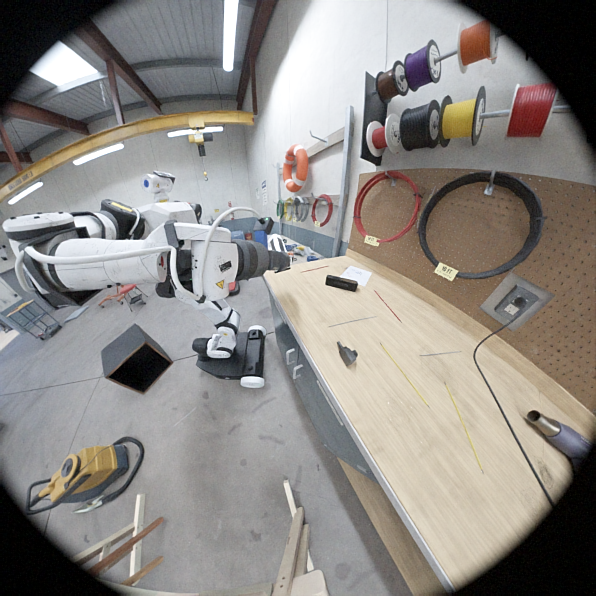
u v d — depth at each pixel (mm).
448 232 324
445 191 265
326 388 277
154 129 918
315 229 1260
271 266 302
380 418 192
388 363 290
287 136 1054
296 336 413
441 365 247
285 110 866
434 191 314
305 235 1474
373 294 545
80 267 68
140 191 2418
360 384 260
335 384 268
